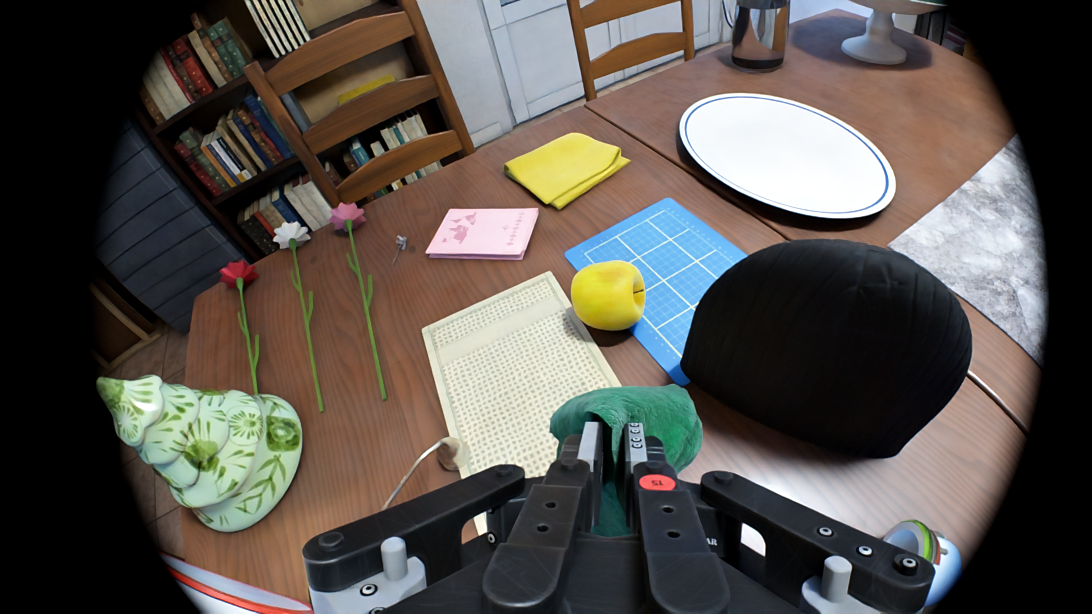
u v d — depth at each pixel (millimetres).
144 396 306
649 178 625
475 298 532
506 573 64
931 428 336
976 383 352
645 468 117
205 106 1524
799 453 349
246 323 561
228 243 1648
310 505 394
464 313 516
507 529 111
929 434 333
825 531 81
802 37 867
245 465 371
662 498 91
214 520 371
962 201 488
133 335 1751
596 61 1145
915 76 704
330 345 526
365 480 403
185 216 1489
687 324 450
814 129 618
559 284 522
